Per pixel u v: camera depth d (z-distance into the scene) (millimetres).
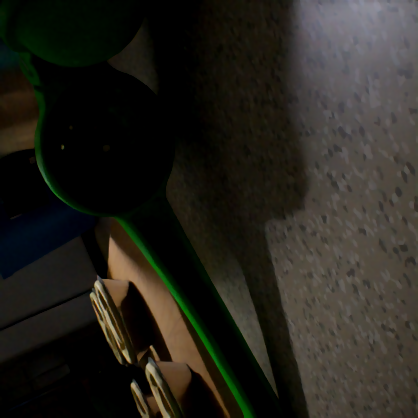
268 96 223
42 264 758
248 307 336
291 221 246
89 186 335
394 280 194
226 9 225
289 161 228
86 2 244
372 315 215
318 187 216
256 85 228
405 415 221
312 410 308
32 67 291
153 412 571
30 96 459
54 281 756
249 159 260
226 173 289
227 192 298
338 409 276
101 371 944
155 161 336
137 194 331
